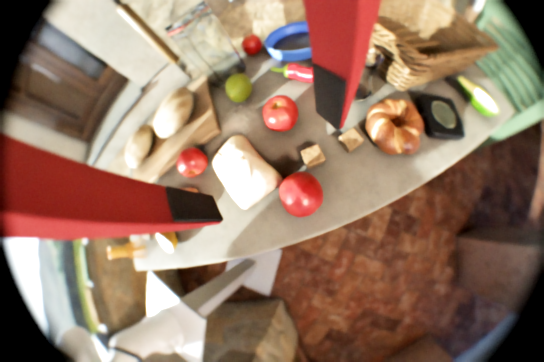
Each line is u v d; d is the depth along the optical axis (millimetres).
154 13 180
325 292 867
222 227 248
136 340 169
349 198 203
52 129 287
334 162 222
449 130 155
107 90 397
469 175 694
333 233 972
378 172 199
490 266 290
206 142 304
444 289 559
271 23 326
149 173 332
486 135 134
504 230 305
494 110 110
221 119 314
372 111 200
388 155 199
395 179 188
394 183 187
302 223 214
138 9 150
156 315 295
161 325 267
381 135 183
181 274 1228
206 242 250
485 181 612
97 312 355
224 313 829
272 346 510
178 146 313
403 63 151
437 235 712
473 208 627
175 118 272
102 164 501
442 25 152
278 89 290
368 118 203
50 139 280
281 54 287
